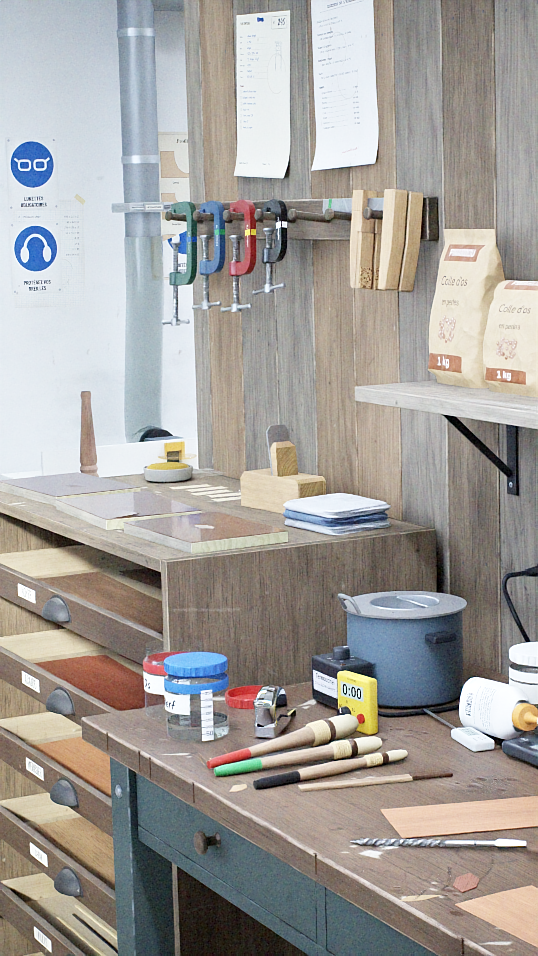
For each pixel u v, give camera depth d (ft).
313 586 9.941
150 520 10.408
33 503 11.503
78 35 17.580
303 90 11.233
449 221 10.000
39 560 12.281
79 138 17.697
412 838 7.324
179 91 18.105
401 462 10.653
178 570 9.571
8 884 12.434
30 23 17.356
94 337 17.988
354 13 10.644
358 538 10.036
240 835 7.748
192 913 9.828
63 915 12.246
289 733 8.808
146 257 18.141
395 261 10.002
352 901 6.962
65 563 12.367
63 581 11.989
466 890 6.745
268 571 9.808
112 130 17.838
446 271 9.524
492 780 8.022
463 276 9.357
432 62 10.006
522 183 9.402
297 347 11.577
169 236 18.217
